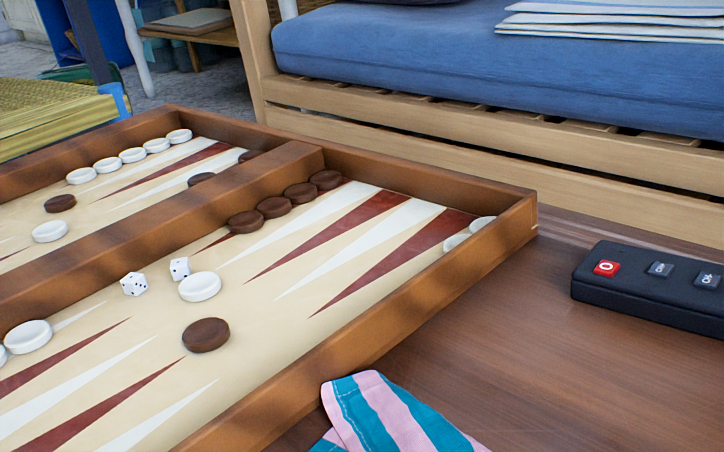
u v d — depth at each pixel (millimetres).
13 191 634
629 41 854
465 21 1100
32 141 788
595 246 401
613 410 313
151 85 2511
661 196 831
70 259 454
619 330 361
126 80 2832
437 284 384
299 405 328
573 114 917
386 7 1260
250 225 503
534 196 443
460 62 1008
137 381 369
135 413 346
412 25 1123
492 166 1006
